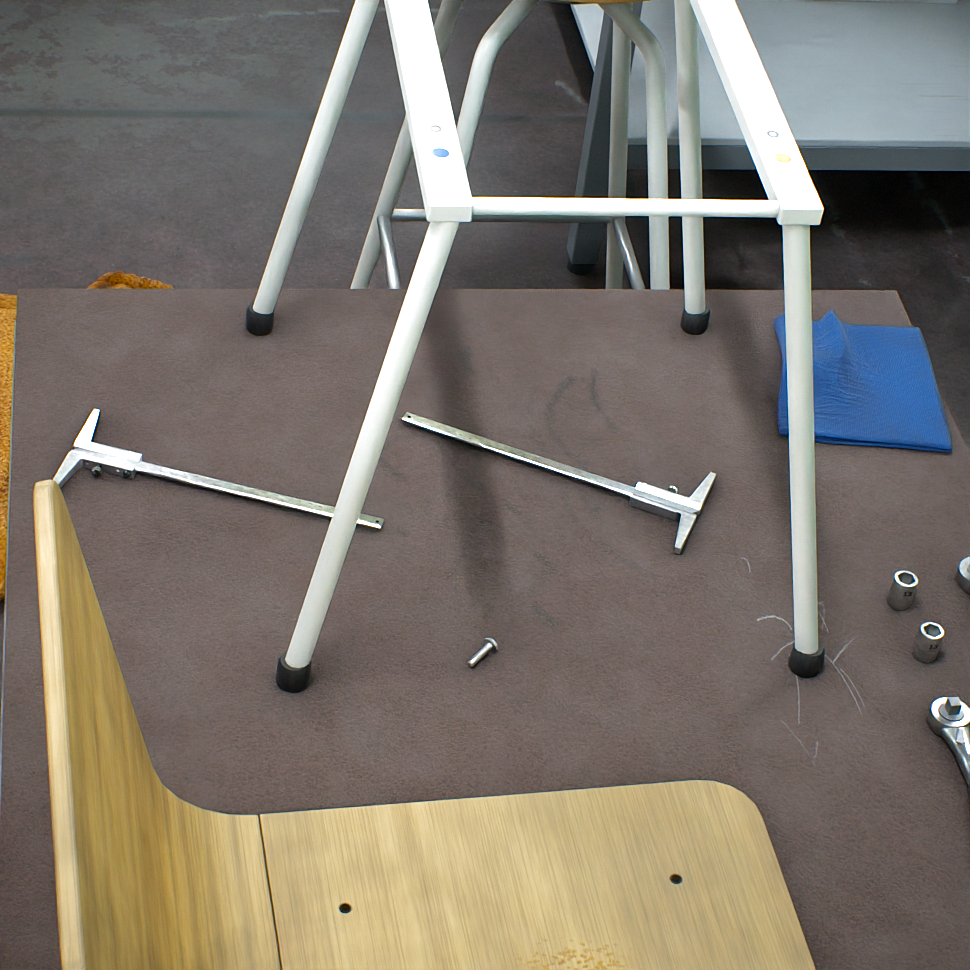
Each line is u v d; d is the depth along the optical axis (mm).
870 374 2054
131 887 1281
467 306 2077
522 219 2785
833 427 1991
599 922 1546
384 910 1534
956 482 1962
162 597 1752
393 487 1878
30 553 1773
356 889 1545
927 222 3314
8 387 2771
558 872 1575
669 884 1577
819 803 1665
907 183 3388
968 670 1788
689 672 1753
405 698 1700
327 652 1727
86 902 1099
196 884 1507
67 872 1093
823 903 1594
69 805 1124
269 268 1963
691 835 1613
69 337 1981
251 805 1606
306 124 3331
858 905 1596
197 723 1658
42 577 1244
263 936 1505
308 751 1650
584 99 3467
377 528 1831
